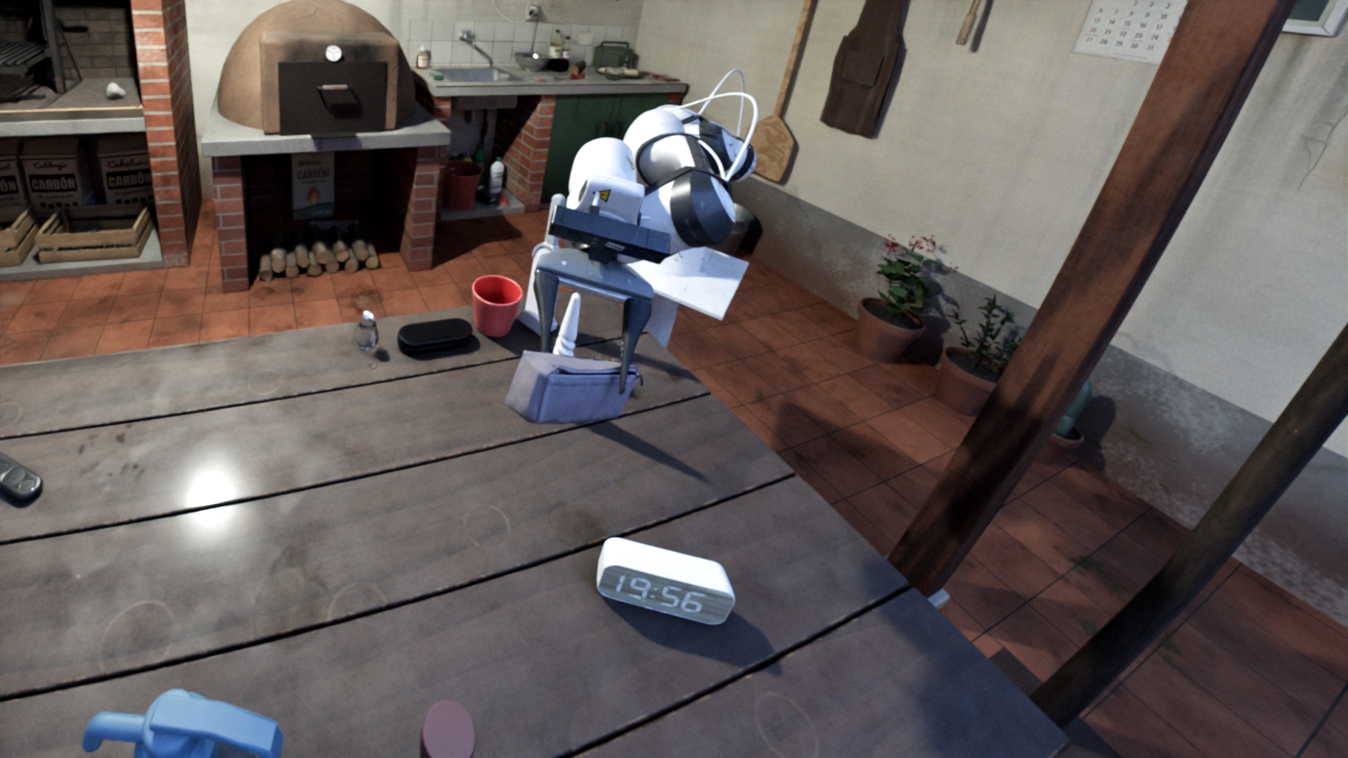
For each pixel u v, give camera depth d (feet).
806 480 5.048
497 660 1.765
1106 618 3.651
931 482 4.982
